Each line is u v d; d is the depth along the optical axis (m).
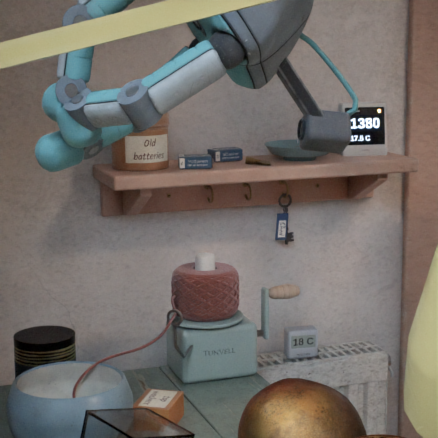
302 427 0.928
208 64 0.480
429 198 1.663
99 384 1.162
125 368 1.542
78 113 0.498
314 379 1.545
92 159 1.467
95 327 1.514
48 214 1.459
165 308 1.548
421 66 1.614
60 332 1.220
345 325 1.665
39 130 1.433
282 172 1.429
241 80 0.518
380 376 1.586
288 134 1.569
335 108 1.590
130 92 0.484
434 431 0.242
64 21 0.497
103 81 1.453
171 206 1.507
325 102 1.582
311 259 1.622
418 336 0.260
